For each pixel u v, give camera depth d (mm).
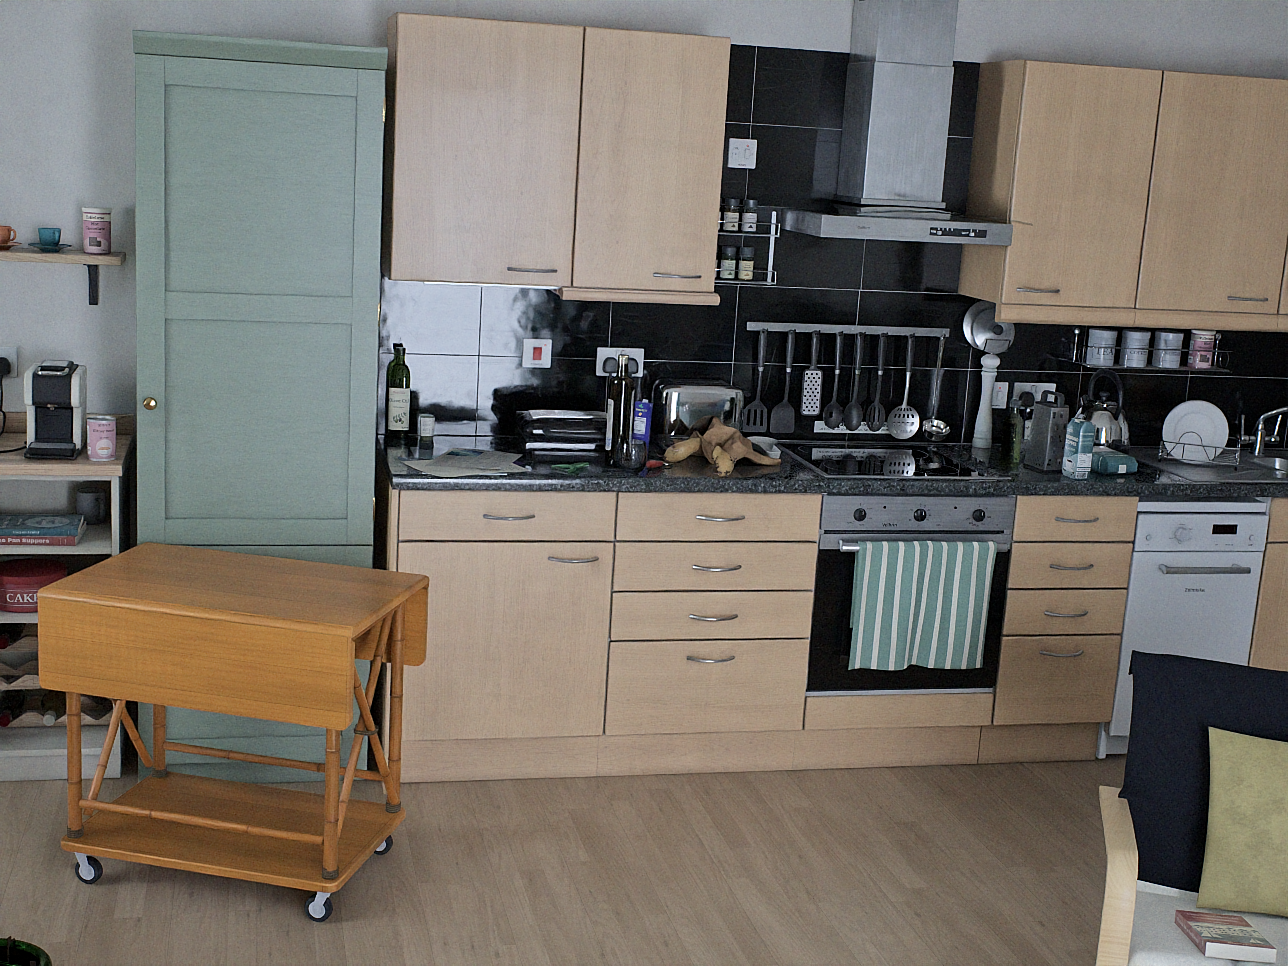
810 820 4532
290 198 4221
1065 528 4842
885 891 4123
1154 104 4902
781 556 4655
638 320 5010
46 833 4166
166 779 4253
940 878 4216
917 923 3961
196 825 3803
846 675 4782
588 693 4612
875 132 4808
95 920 3735
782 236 5056
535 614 4526
